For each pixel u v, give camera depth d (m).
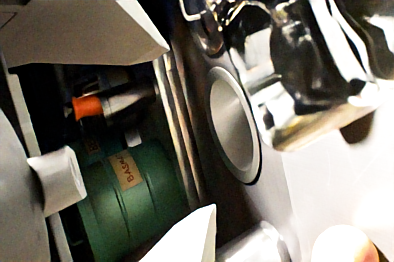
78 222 0.925
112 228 0.929
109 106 0.900
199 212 0.167
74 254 1.235
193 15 0.654
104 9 0.116
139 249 1.116
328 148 0.384
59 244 0.088
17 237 0.068
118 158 1.001
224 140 0.769
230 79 0.645
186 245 0.139
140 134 1.219
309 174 0.426
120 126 1.055
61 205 0.077
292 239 0.624
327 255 0.352
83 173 0.968
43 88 3.106
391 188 0.327
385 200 0.337
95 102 0.903
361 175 0.354
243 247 0.641
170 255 0.138
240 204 0.768
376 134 0.324
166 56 0.924
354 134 0.347
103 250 0.927
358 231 0.361
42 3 0.102
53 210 0.076
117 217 0.934
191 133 0.974
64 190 0.077
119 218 0.936
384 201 0.338
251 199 0.717
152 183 0.976
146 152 1.013
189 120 0.969
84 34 0.126
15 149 0.072
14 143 0.072
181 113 0.958
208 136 0.813
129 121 1.077
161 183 0.984
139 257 1.074
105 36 0.132
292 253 0.638
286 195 0.601
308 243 0.470
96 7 0.113
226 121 0.777
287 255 0.645
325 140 0.385
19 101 0.088
